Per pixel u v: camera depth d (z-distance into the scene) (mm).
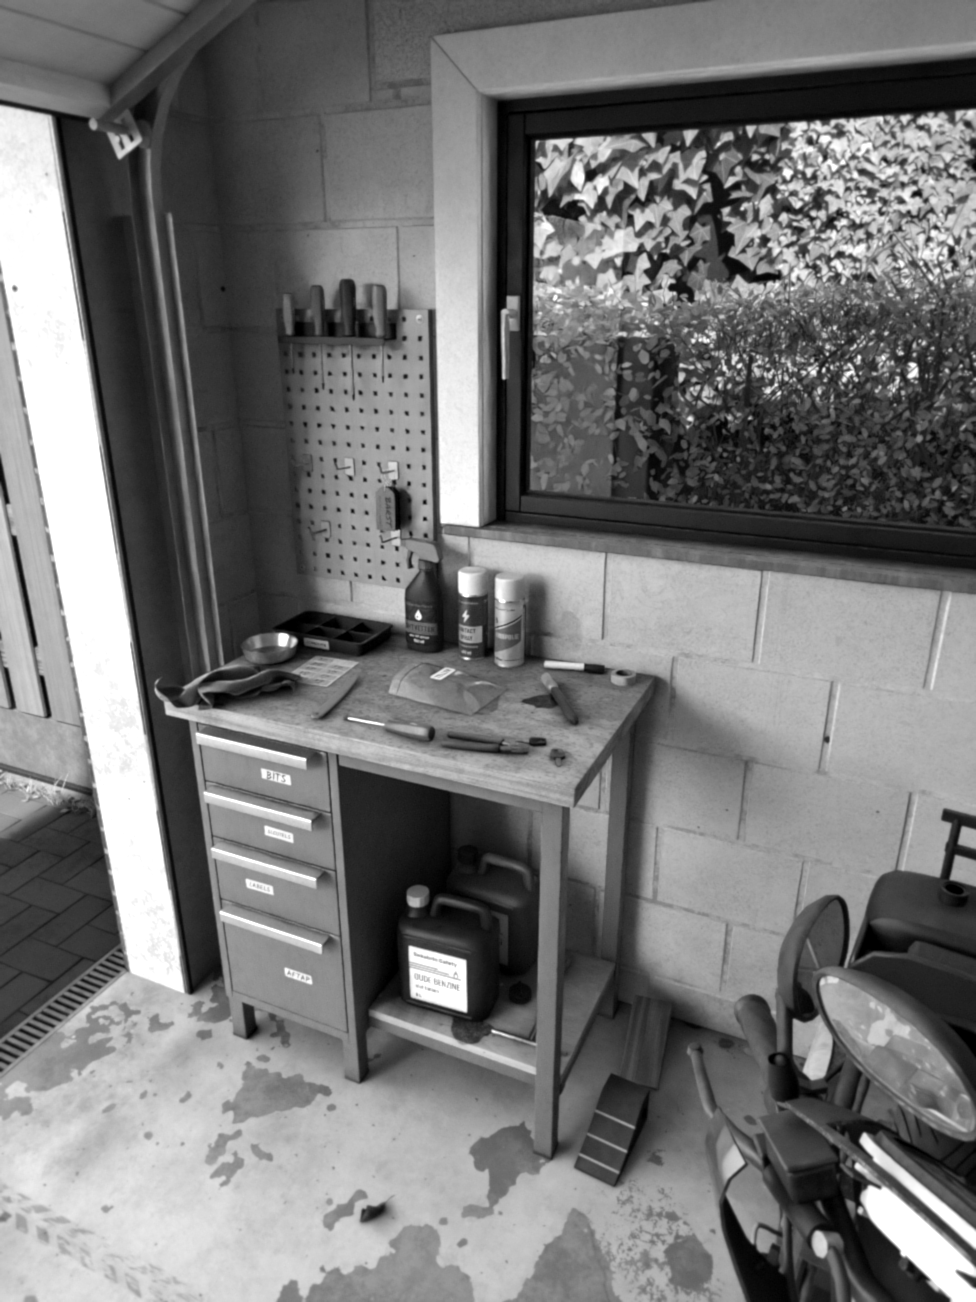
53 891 2713
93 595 1959
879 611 1707
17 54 1387
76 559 1943
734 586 1806
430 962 1953
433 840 2208
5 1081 2057
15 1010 2264
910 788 1801
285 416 2085
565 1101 2003
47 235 1684
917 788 1795
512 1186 1813
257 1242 1707
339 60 1780
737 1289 1625
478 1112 1977
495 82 1656
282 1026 2209
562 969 1718
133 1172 1843
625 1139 1866
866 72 1488
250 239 1994
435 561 1983
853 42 1417
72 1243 1706
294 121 1861
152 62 1515
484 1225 1737
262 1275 1650
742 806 1967
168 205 1868
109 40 1446
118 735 2081
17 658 3169
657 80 1578
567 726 1709
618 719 1737
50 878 2771
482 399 1892
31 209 1679
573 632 1990
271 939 1999
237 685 1792
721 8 1474
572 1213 1759
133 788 2123
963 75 1446
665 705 1956
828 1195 657
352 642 2024
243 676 1837
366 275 1909
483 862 2101
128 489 1882
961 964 1314
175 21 1464
